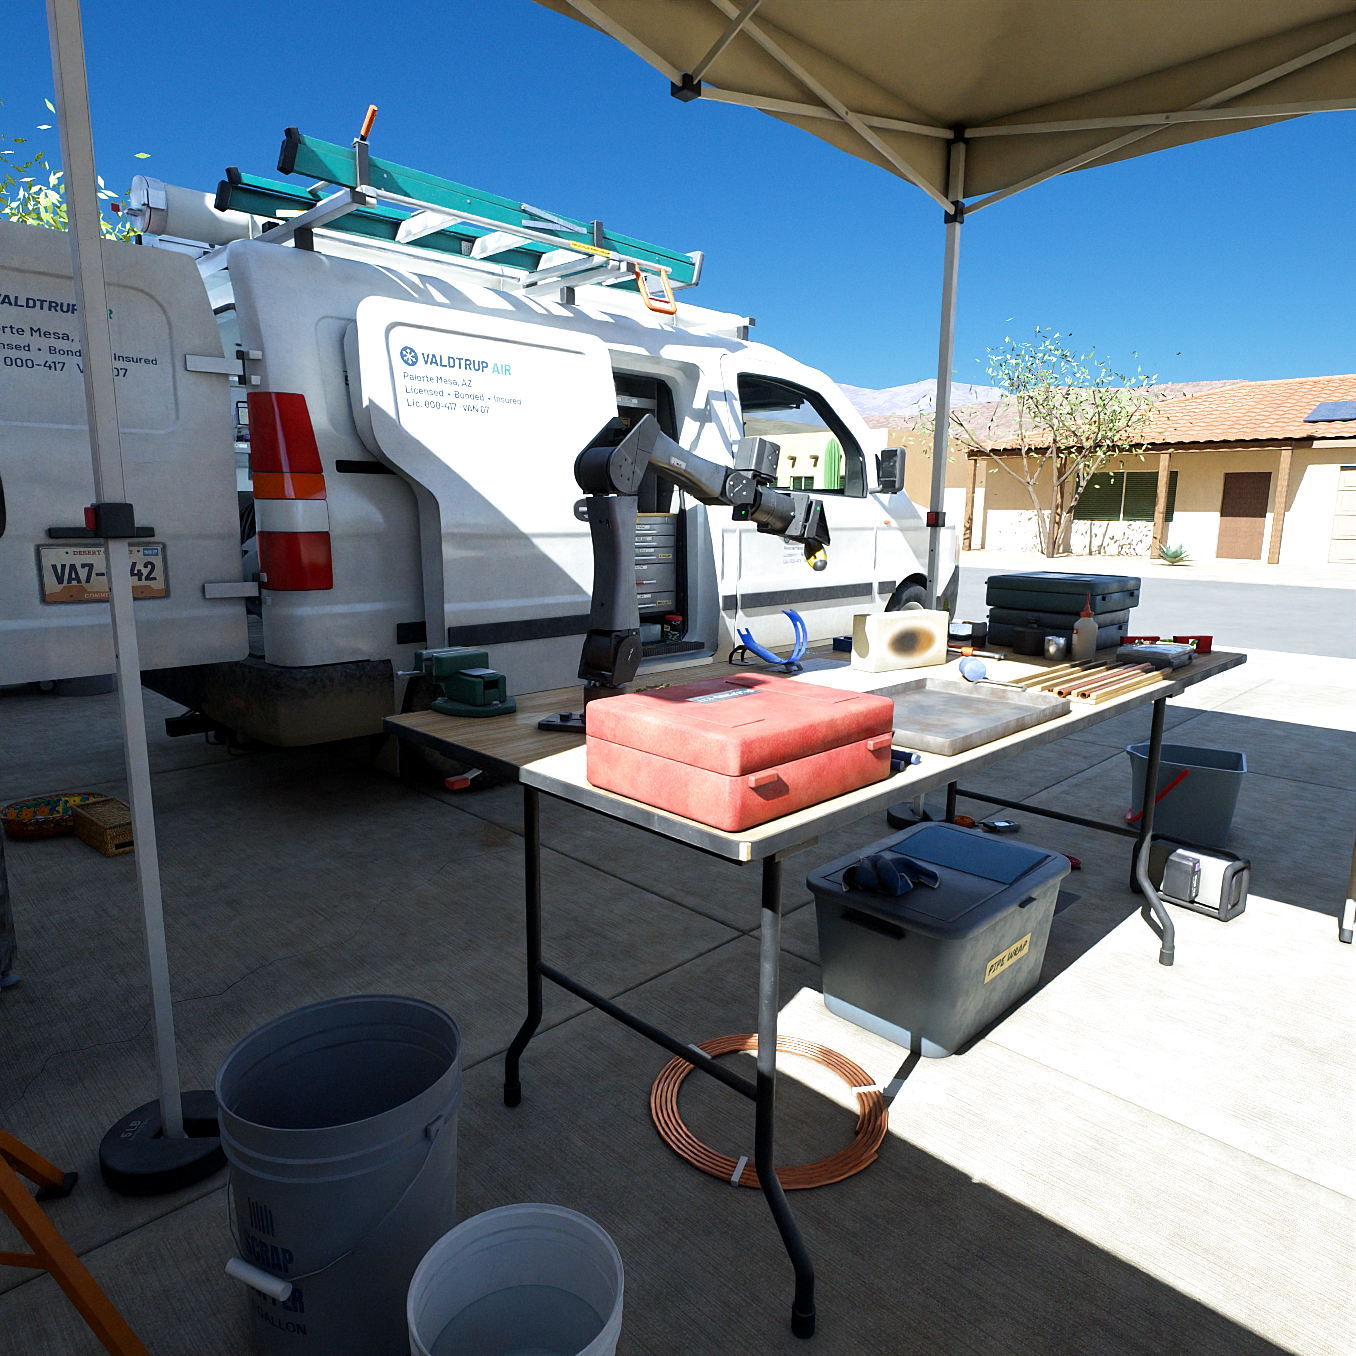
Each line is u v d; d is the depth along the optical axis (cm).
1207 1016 198.1
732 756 92.0
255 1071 124.0
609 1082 173.0
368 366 279.3
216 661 286.4
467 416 303.6
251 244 281.9
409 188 295.1
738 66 215.0
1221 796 295.2
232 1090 118.9
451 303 325.4
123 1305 123.8
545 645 332.2
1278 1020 196.8
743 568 432.4
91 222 126.4
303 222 296.7
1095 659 208.3
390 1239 111.9
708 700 108.9
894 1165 151.9
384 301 285.3
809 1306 119.5
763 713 102.7
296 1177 106.3
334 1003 132.3
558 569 331.8
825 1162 151.3
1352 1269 132.0
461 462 300.7
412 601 313.8
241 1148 107.6
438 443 294.9
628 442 128.8
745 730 94.8
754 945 227.9
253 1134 106.3
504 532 313.0
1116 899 257.4
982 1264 132.2
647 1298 125.9
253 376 277.2
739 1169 149.1
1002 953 189.6
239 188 305.8
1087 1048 185.7
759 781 93.8
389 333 286.0
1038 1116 164.7
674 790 98.3
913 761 120.0
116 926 234.1
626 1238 136.1
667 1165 151.3
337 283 296.0
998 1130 160.8
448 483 297.2
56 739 416.6
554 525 327.7
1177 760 324.8
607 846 293.2
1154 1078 176.1
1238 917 246.8
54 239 243.2
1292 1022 196.1
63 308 247.2
